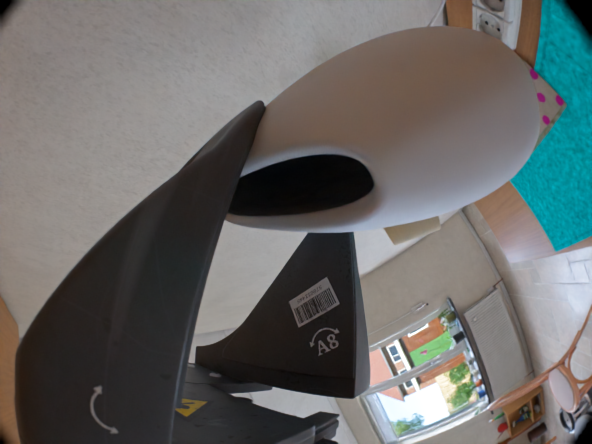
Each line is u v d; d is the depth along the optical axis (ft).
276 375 0.253
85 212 0.809
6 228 0.466
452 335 6.368
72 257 0.972
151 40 0.420
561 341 1.812
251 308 4.486
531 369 3.404
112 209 0.906
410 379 6.713
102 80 0.429
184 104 0.691
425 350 6.253
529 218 0.865
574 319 1.396
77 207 0.754
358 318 0.236
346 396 0.191
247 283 2.849
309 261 0.299
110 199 0.852
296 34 0.607
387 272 8.078
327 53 0.719
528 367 3.560
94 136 0.570
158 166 0.869
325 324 0.246
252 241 1.892
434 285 6.979
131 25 0.336
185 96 0.665
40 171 0.483
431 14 0.563
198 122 0.791
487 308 5.337
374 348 7.920
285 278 0.312
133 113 0.605
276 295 0.309
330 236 0.295
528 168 0.690
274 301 0.306
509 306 4.978
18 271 0.687
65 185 0.626
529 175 0.705
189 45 0.503
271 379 0.254
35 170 0.460
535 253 0.891
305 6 0.505
